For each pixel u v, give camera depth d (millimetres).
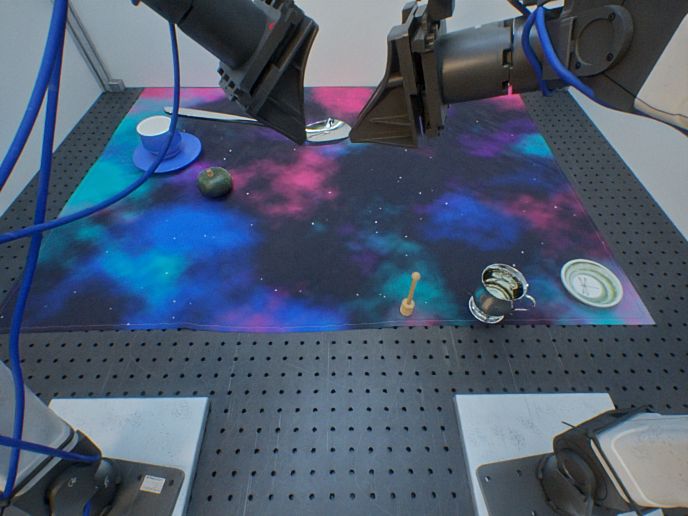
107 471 396
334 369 522
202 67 993
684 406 496
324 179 783
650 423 280
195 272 628
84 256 650
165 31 918
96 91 992
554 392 502
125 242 671
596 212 723
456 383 509
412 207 730
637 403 493
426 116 328
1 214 713
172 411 469
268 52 298
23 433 275
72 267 634
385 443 462
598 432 305
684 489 248
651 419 288
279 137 881
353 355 535
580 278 611
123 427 457
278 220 706
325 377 514
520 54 262
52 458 297
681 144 685
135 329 560
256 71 304
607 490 306
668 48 178
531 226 697
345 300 593
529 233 686
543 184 774
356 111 956
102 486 380
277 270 631
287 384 508
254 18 290
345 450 457
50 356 533
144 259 646
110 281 616
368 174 794
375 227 695
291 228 693
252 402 493
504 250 660
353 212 720
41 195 214
